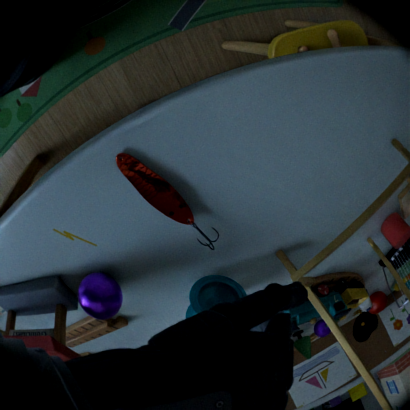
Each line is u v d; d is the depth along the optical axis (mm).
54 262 174
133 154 138
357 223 187
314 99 141
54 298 182
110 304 173
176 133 137
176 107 125
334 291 310
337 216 235
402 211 271
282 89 132
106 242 177
